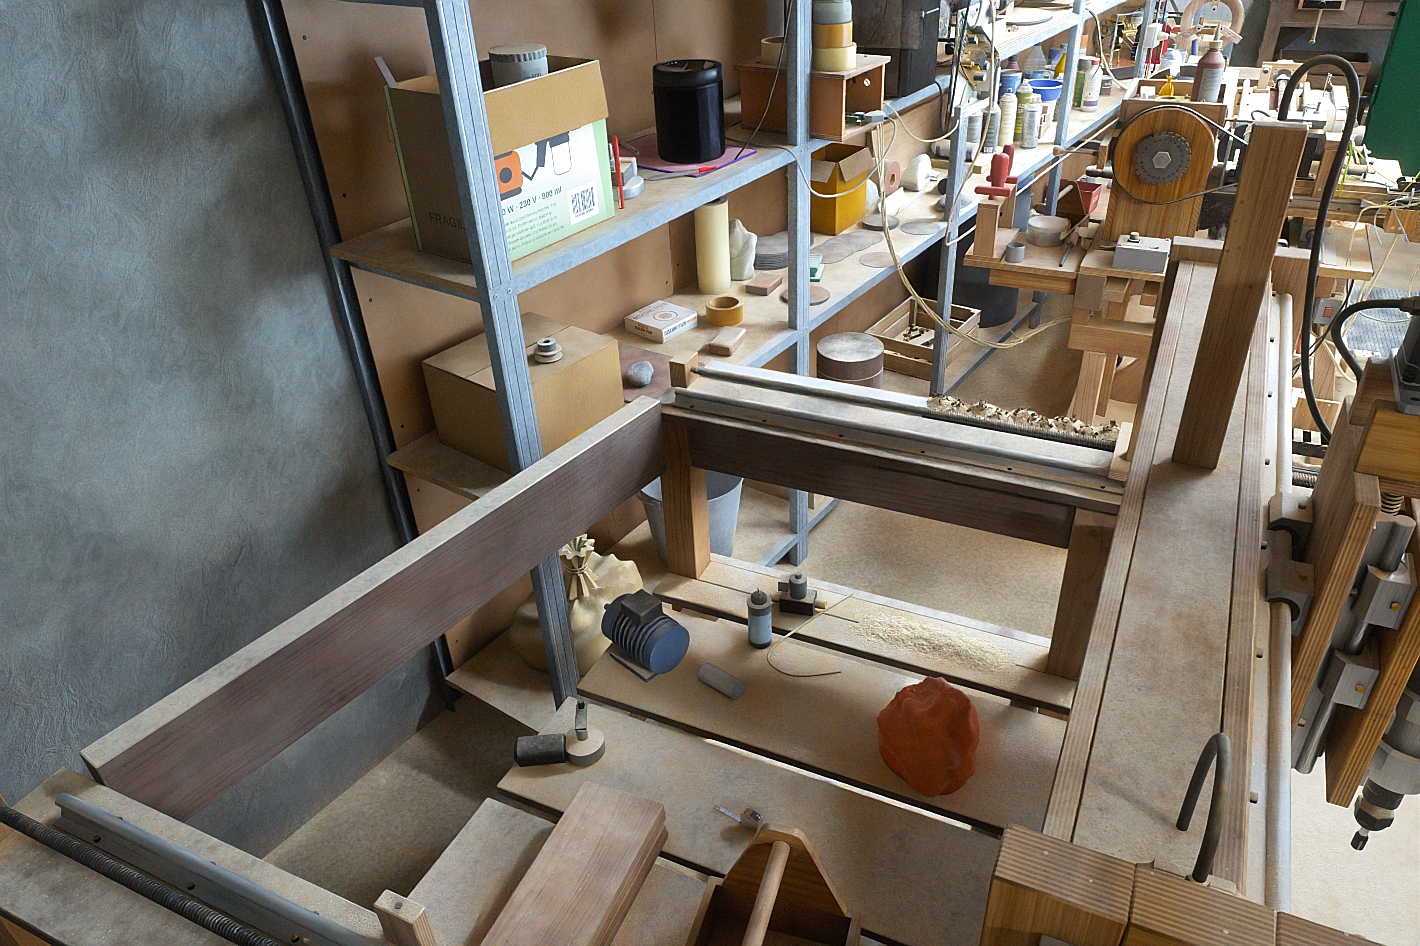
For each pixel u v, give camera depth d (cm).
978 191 256.0
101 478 166.9
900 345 365.4
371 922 103.6
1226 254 85.0
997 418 184.1
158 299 166.0
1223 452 97.9
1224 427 92.8
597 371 207.9
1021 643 194.5
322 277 189.9
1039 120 375.9
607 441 179.2
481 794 231.8
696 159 218.9
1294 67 429.3
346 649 144.5
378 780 236.5
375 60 165.9
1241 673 73.2
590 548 239.6
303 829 225.7
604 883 145.0
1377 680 83.1
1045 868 48.9
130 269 161.0
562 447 175.7
